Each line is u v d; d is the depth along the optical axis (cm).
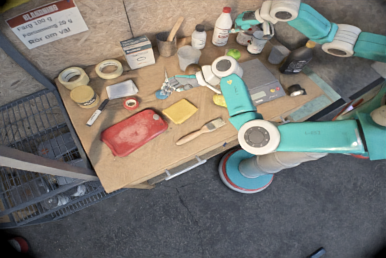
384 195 151.8
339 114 51.3
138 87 79.7
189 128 73.1
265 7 43.5
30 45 60.6
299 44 96.6
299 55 75.0
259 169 106.6
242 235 134.5
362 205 147.5
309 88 85.2
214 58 89.1
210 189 147.8
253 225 138.0
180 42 92.4
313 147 32.8
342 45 46.0
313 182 154.5
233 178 138.0
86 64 81.9
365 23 64.9
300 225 139.2
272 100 81.0
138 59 79.3
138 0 65.8
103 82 79.8
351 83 84.2
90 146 67.8
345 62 81.2
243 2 89.6
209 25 94.9
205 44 92.8
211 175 152.5
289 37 99.2
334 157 165.1
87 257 120.7
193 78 48.6
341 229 138.6
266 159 97.6
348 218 142.5
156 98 78.0
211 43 93.3
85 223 131.0
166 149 69.1
